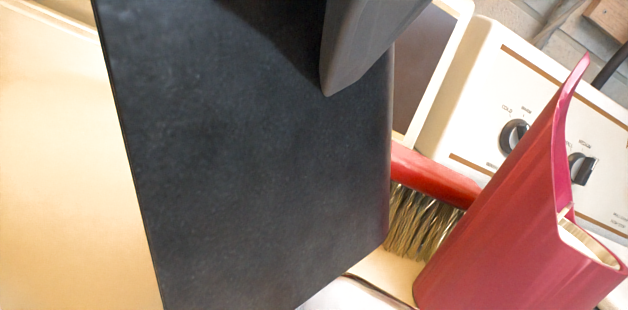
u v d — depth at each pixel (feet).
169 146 0.242
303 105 0.311
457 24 1.479
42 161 0.587
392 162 0.795
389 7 0.283
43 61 0.825
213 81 0.251
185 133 0.247
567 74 1.799
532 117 1.768
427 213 0.943
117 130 0.750
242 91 0.268
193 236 0.272
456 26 1.479
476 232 0.684
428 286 0.742
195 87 0.243
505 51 1.637
